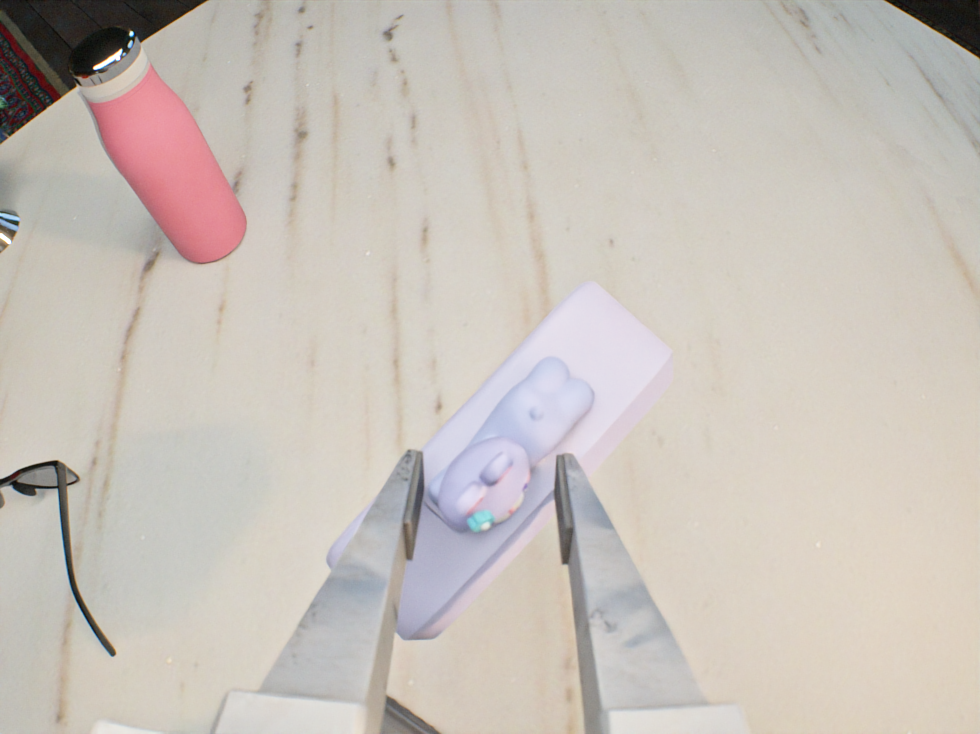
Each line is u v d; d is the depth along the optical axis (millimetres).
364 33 695
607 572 143
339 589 136
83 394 506
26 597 430
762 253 535
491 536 194
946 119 608
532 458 184
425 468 198
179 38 722
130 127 412
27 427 495
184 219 498
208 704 396
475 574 193
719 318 509
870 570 414
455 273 539
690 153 589
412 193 581
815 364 487
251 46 699
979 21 2047
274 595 429
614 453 464
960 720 360
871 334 496
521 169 587
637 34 673
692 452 461
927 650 385
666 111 616
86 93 383
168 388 505
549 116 617
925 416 462
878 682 379
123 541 449
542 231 555
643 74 642
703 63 648
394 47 679
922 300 508
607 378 202
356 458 472
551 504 199
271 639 416
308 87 657
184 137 447
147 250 570
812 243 538
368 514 161
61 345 529
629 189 572
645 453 463
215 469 472
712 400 478
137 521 456
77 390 508
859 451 453
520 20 691
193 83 677
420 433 478
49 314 546
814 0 705
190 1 2235
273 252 560
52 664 407
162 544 448
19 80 2110
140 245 574
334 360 509
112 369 516
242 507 459
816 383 480
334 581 138
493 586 427
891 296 511
